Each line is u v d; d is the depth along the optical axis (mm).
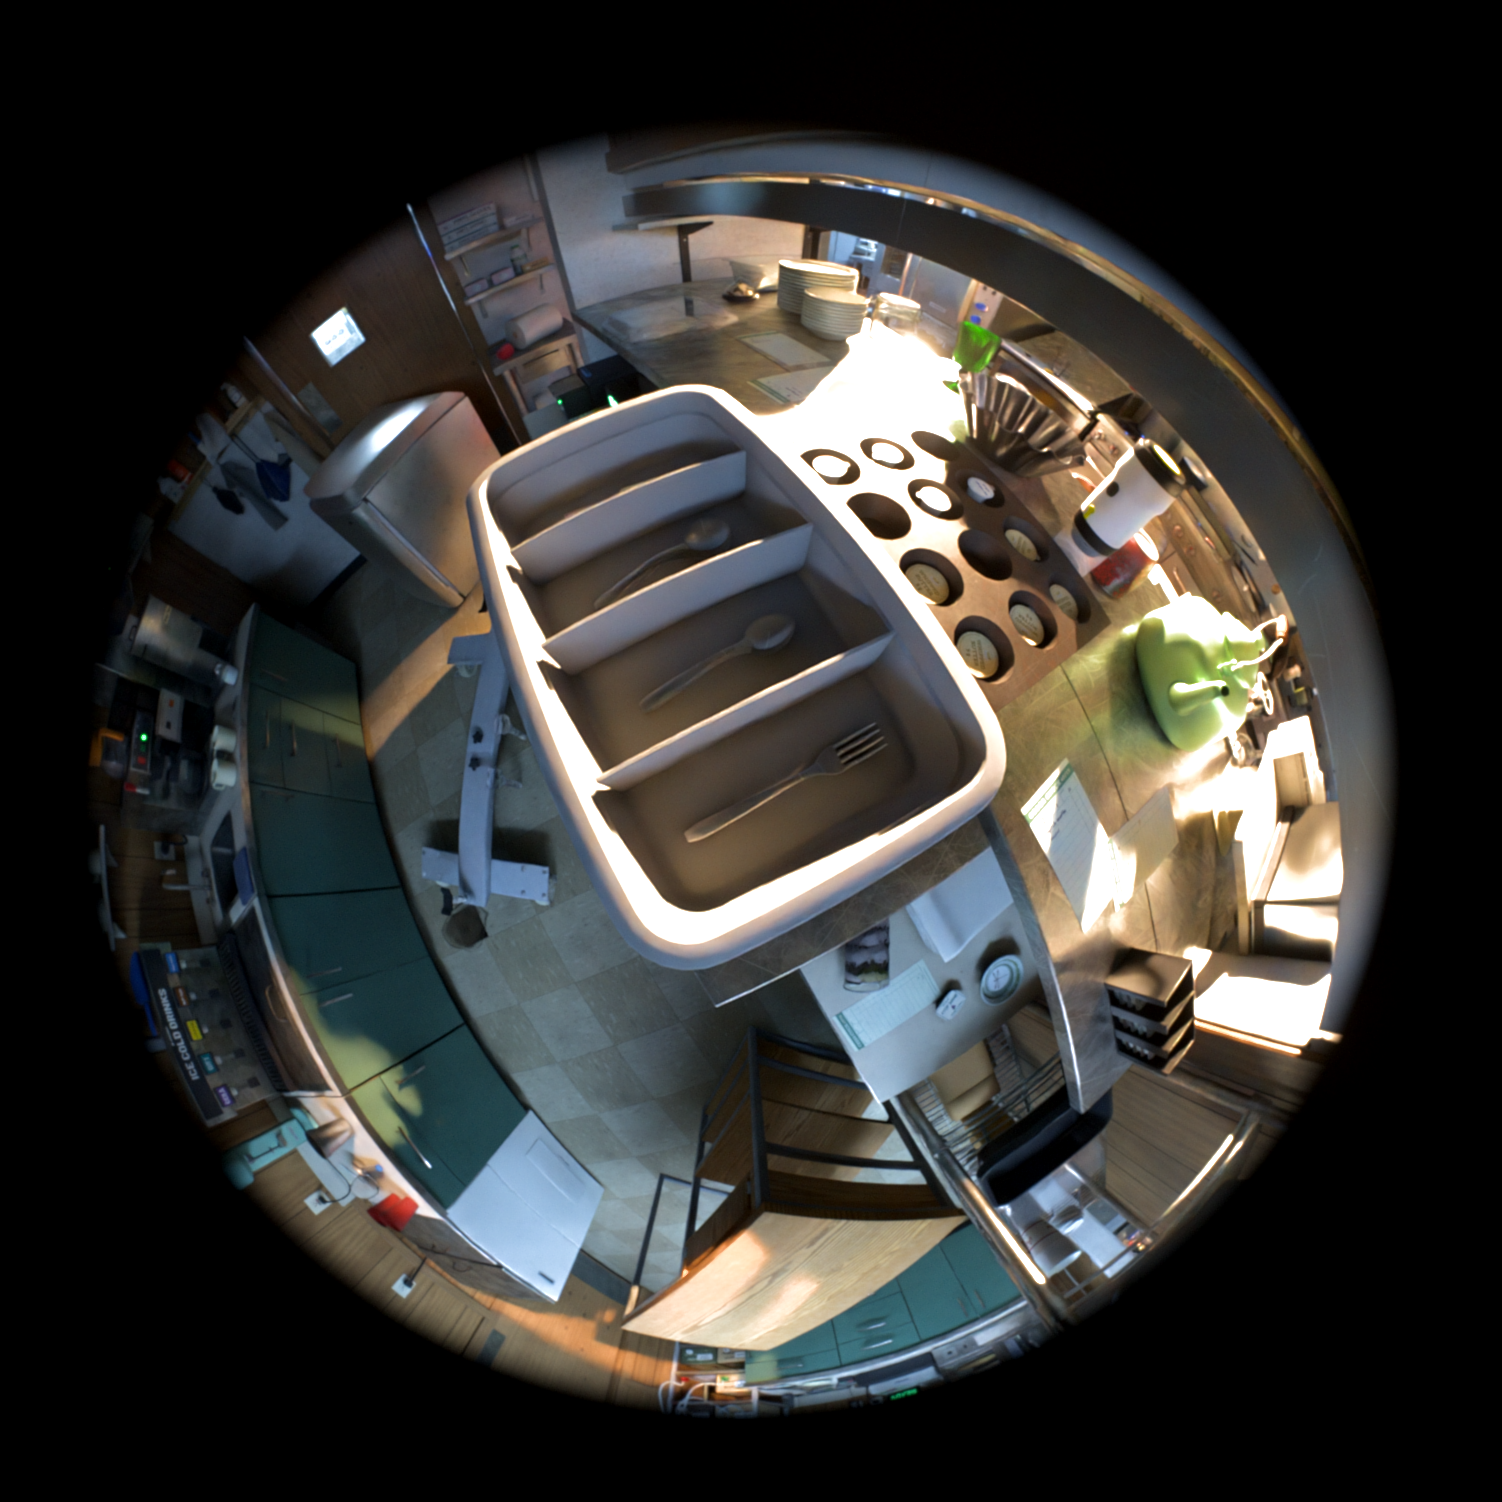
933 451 406
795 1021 1412
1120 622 376
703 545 377
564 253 329
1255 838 229
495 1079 1213
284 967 572
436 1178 564
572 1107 1326
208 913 527
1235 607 821
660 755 306
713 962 249
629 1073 1367
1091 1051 291
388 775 1555
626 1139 1302
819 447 367
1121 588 357
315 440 769
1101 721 353
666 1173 1266
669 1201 1225
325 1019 636
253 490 638
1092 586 383
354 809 1265
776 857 349
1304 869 133
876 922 344
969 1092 760
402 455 852
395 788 1546
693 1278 385
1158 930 312
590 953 1452
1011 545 350
